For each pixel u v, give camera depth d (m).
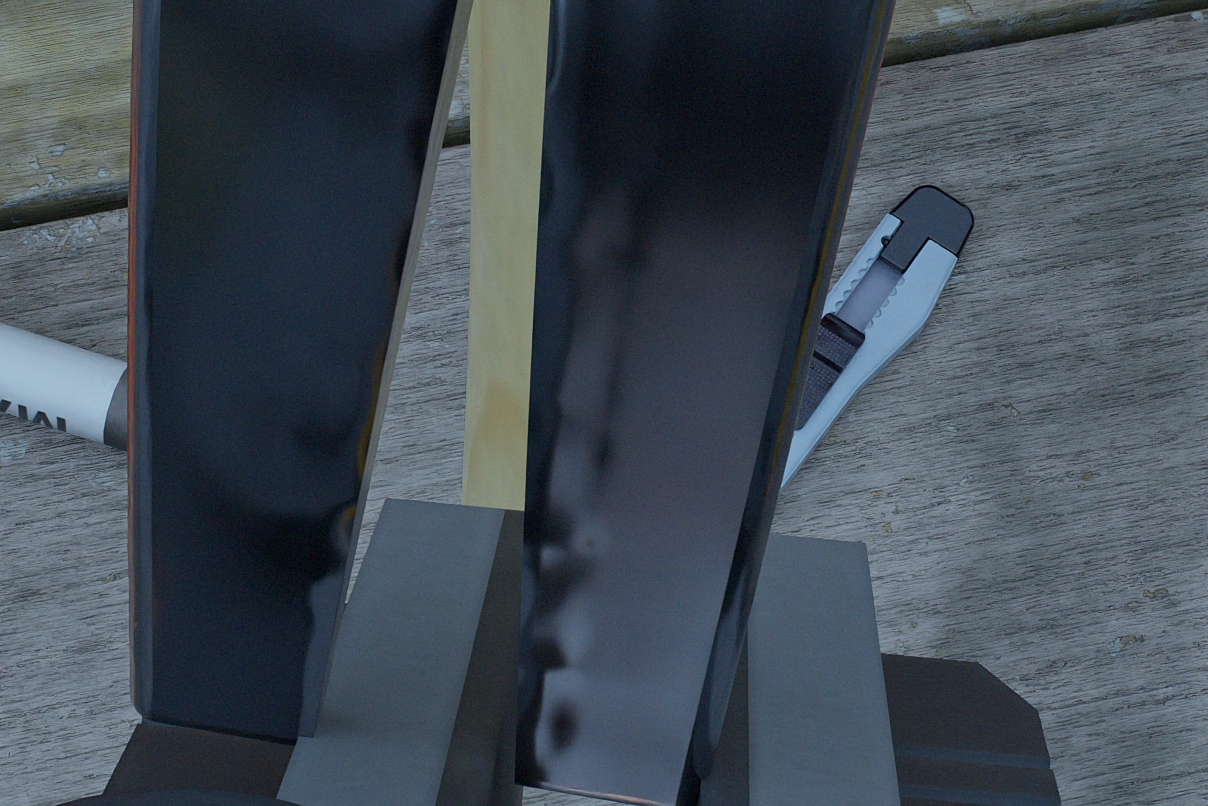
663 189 0.088
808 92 0.086
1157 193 0.633
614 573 0.097
